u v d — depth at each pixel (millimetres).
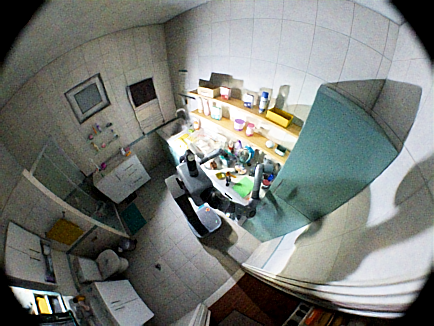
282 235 1094
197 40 989
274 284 487
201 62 1200
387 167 180
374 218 173
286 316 778
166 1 405
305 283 280
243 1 416
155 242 1680
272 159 1397
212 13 634
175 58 1408
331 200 487
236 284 1286
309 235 595
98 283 576
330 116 324
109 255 1066
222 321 861
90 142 1302
